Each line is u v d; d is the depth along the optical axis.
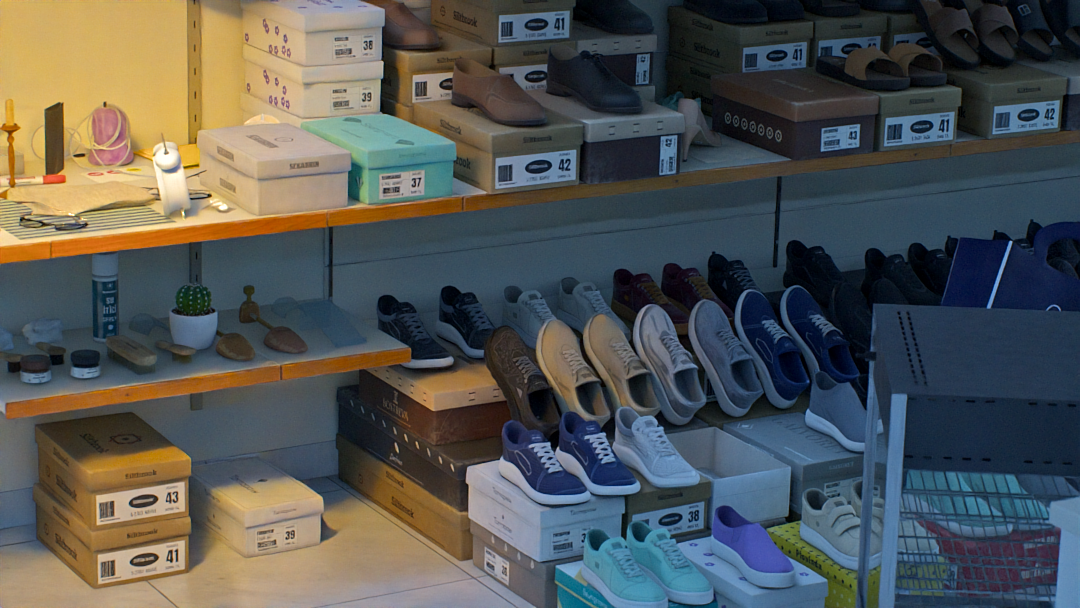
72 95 5.804
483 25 5.954
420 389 5.894
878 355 5.220
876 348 5.278
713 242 6.719
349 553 5.871
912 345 5.068
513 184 5.626
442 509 5.872
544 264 6.488
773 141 6.032
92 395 5.509
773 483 5.802
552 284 6.513
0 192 5.509
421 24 5.876
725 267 6.499
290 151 5.426
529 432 5.624
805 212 6.837
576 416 5.770
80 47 5.787
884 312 5.273
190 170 5.734
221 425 6.173
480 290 6.417
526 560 5.610
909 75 6.167
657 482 5.645
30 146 5.785
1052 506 4.027
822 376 6.062
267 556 5.842
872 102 6.031
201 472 6.010
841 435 5.945
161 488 5.655
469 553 5.845
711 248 6.720
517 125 5.650
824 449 5.921
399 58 5.850
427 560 5.845
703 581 5.360
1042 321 5.244
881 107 6.045
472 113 5.749
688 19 6.401
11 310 5.854
